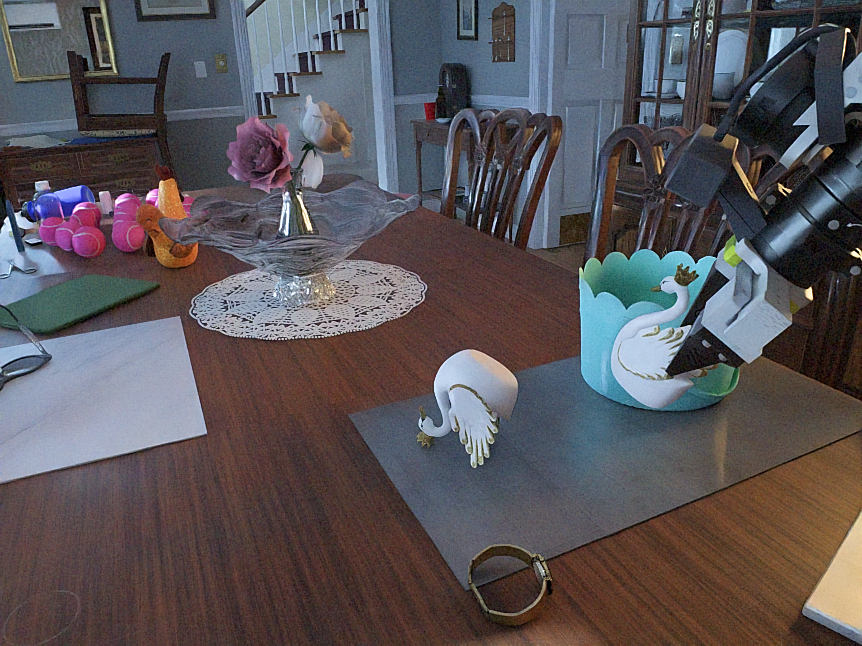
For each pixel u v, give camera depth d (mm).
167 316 972
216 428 660
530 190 1573
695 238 1148
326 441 630
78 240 1271
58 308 1000
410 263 1182
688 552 468
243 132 847
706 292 497
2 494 562
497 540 487
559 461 581
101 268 1234
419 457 595
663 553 469
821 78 354
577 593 437
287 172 854
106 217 1693
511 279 1075
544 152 1524
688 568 453
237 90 4177
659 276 771
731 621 407
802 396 671
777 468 558
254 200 1820
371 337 867
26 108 3708
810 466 559
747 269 416
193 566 474
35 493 562
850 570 428
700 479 546
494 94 4105
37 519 528
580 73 3647
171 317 967
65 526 519
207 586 454
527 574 456
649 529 494
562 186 3886
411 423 652
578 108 3730
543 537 488
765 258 410
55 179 3552
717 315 393
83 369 799
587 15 3548
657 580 444
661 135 1234
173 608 436
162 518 527
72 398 726
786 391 682
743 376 718
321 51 5907
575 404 676
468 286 1049
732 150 421
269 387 741
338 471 582
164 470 592
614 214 2559
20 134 3737
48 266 1265
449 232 1387
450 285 1057
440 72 4374
